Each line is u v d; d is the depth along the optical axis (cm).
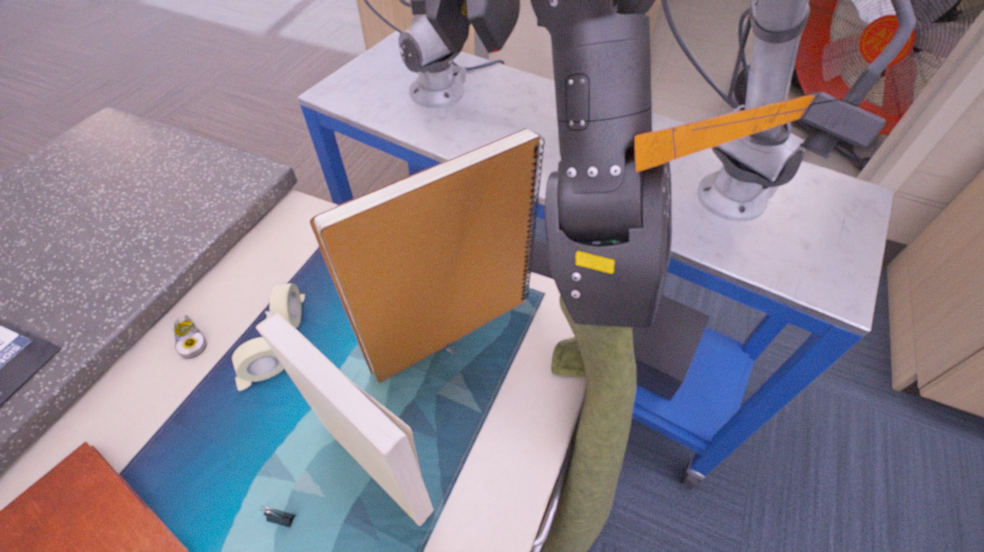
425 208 42.9
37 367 55.6
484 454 53.5
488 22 52.6
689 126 29.9
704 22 268.1
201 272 67.4
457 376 59.1
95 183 74.6
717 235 75.2
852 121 26.1
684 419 110.0
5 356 56.4
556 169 84.4
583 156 33.5
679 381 105.1
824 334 69.4
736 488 122.1
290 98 223.9
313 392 39.3
